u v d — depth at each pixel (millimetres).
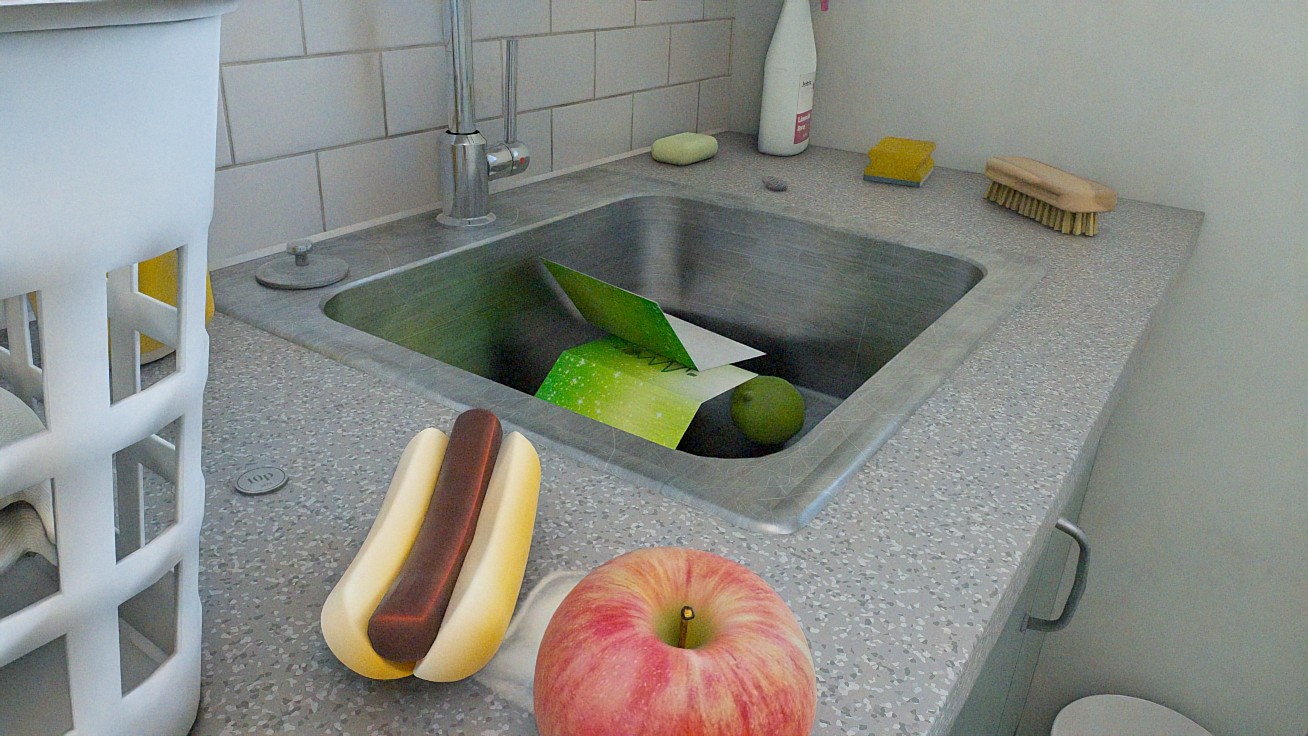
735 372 850
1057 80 1048
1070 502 1018
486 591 310
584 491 450
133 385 304
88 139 193
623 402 792
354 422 503
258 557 393
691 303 991
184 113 214
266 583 378
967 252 820
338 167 784
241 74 688
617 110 1086
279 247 755
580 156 1052
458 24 757
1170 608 1176
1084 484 1116
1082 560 873
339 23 746
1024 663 1104
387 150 822
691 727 240
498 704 324
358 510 428
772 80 1124
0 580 365
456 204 812
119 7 186
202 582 376
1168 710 1194
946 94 1124
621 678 247
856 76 1180
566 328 914
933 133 1149
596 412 794
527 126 965
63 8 177
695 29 1175
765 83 1133
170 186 217
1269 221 975
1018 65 1066
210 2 207
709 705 243
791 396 808
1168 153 1009
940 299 835
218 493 435
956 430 522
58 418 213
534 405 524
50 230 194
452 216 818
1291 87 926
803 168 1105
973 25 1080
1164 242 885
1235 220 993
